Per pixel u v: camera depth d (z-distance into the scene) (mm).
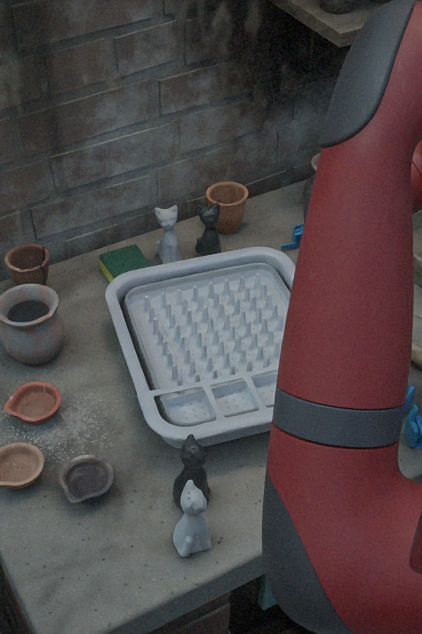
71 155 1480
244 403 1270
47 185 1495
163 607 1094
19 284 1469
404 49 645
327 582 700
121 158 1536
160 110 1517
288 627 1958
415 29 647
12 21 1286
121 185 1571
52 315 1324
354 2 1394
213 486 1213
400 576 689
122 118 1488
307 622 729
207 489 1193
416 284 1523
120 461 1245
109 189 1563
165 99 1507
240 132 1635
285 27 1539
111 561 1128
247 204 1697
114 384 1354
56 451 1259
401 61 644
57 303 1337
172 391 1245
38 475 1195
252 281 1472
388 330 680
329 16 1378
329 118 686
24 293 1370
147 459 1248
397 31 647
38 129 1421
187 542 1107
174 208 1500
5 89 1348
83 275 1544
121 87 1450
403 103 644
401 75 643
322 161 692
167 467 1237
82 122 1454
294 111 1671
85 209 1563
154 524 1168
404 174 663
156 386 1262
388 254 668
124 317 1399
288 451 711
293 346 705
